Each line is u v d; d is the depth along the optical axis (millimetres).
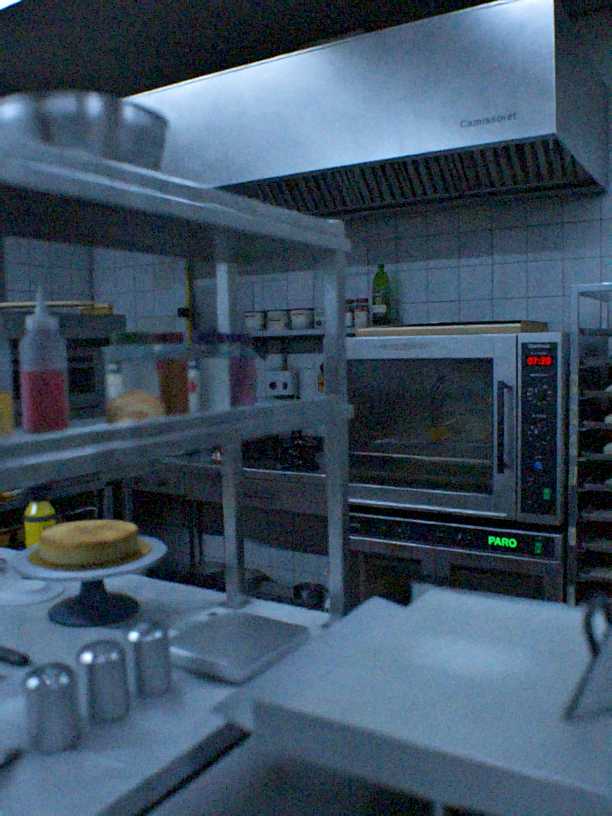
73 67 3362
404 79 2305
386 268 3420
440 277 3288
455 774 670
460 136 2227
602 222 2915
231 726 1022
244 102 2624
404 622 1010
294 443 3173
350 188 3293
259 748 939
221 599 1517
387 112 2344
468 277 3222
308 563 3771
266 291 3776
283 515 3828
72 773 884
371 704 777
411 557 2618
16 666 1197
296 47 3213
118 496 4444
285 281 3711
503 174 2962
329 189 3376
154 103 2841
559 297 3027
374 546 2691
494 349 2390
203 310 3987
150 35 3043
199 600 1513
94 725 1002
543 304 3063
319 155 2483
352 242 3502
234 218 1026
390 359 2585
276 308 3752
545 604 1057
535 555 2384
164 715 1030
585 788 609
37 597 1522
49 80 3514
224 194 1005
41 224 945
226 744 1013
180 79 3567
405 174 3141
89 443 808
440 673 847
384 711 761
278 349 3764
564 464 2354
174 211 919
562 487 2337
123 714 1027
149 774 883
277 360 3773
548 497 2326
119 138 883
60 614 1396
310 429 3703
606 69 2859
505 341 2369
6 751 904
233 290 1433
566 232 2991
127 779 871
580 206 2954
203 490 3320
